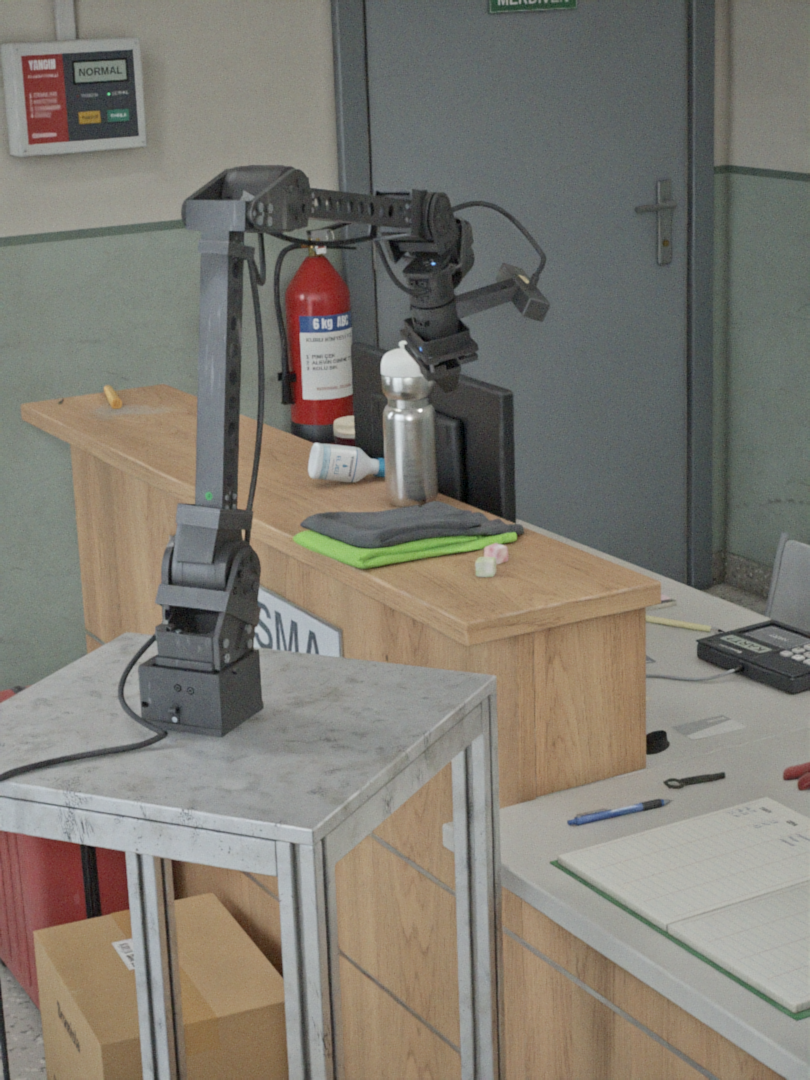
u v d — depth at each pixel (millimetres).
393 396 2839
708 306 5580
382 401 3235
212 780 1979
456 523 2708
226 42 4759
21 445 4731
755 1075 2159
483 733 2220
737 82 5453
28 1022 3550
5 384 4679
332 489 2999
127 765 2024
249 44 4788
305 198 2162
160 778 1989
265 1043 3018
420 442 2850
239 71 4790
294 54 4849
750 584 5746
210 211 2076
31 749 2075
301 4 4829
